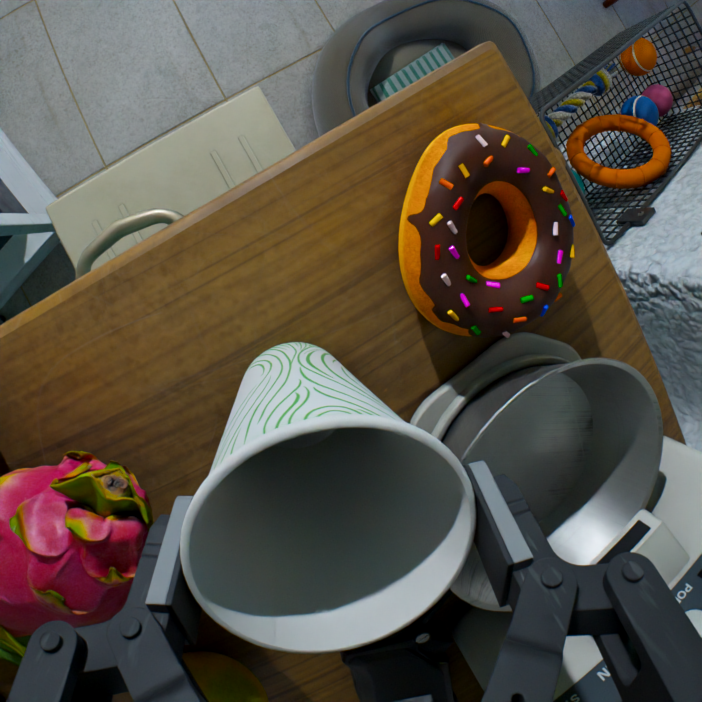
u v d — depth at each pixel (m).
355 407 0.105
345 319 0.201
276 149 0.620
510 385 0.177
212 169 0.595
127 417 0.169
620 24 1.359
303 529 0.125
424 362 0.205
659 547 0.133
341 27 0.975
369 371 0.198
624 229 0.442
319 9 1.109
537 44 1.249
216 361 0.184
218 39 1.037
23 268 0.729
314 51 1.086
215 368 0.183
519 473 0.191
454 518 0.098
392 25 1.016
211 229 0.195
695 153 0.492
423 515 0.110
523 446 0.194
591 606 0.058
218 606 0.076
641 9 1.405
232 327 0.189
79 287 0.177
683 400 0.365
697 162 0.468
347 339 0.199
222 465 0.083
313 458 0.169
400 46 1.068
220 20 1.046
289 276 0.199
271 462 0.161
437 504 0.107
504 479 0.101
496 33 1.002
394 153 0.221
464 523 0.093
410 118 0.226
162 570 0.074
